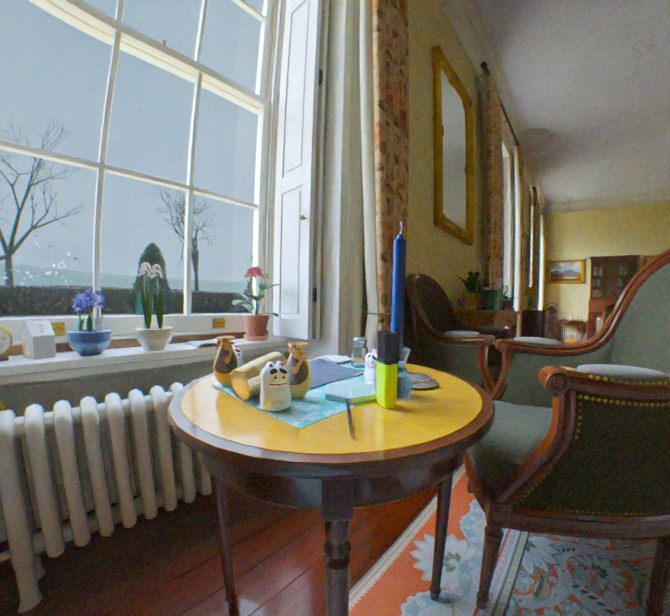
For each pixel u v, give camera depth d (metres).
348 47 1.186
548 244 7.032
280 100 1.331
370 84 1.124
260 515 0.957
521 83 3.008
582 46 2.363
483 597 0.606
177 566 0.711
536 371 0.992
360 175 1.274
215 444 0.318
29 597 0.534
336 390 0.513
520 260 3.892
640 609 0.560
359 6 1.211
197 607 0.599
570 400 0.507
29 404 0.752
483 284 2.654
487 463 0.641
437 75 1.871
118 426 0.695
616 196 5.803
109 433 0.691
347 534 0.333
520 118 3.650
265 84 1.399
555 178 5.382
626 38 2.201
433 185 1.943
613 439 0.487
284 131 1.317
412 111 1.680
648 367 0.737
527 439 0.669
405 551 0.809
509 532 0.866
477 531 0.881
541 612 0.584
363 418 0.408
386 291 1.237
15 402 0.724
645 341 0.763
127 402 0.750
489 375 1.229
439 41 1.985
